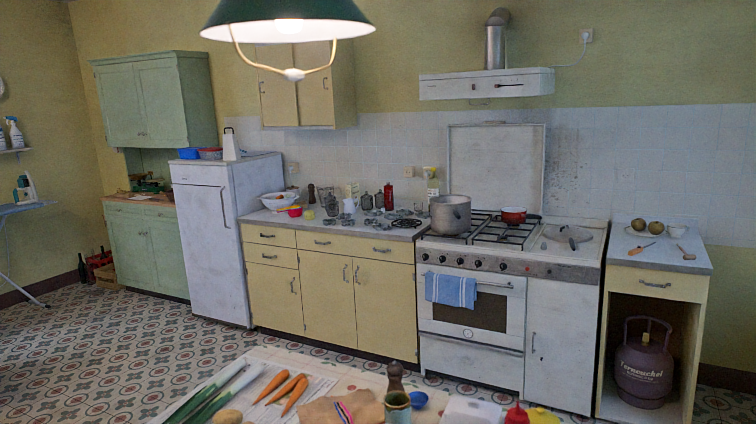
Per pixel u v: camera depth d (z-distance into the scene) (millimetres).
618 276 2122
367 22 894
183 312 3811
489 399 2567
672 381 2564
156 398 2721
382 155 3188
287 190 3431
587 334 2246
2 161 3967
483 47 2718
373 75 3080
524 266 2292
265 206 3422
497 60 2540
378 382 1499
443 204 2458
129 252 4056
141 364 3083
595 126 2545
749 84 2203
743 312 2431
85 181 4583
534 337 2374
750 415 2349
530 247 2343
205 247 3350
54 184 4338
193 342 3330
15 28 3980
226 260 3280
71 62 4391
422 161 3063
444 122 2932
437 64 2866
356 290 2829
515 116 2726
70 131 4427
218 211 3202
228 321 3424
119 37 4113
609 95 2480
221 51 3622
